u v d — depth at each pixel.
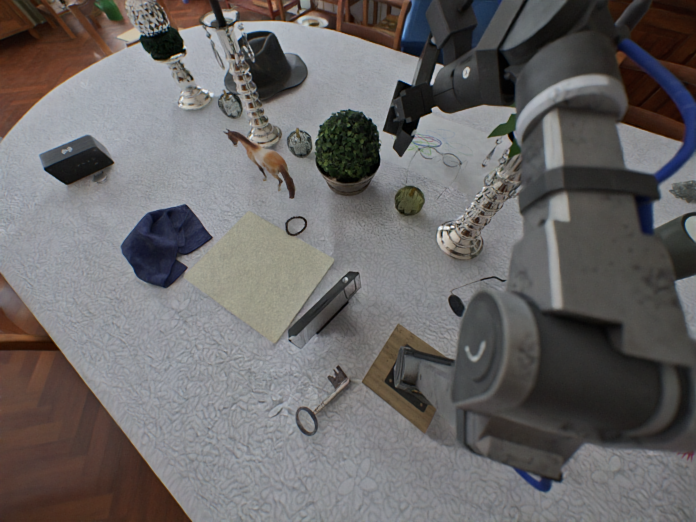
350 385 0.498
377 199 0.720
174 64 0.825
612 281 0.113
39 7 2.738
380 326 0.551
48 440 1.064
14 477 1.009
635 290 0.111
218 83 1.016
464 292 0.585
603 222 0.126
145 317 0.568
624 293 0.110
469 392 0.138
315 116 0.904
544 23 0.175
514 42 0.194
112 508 0.960
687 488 0.418
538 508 0.410
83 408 1.117
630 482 0.423
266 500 0.418
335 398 0.488
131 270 0.625
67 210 0.719
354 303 0.577
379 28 2.119
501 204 0.485
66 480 1.001
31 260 0.640
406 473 0.433
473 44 1.191
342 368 0.513
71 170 0.747
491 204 0.480
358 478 0.431
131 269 0.627
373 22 2.448
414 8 1.135
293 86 0.972
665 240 0.369
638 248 0.119
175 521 0.940
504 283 0.593
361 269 0.617
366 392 0.492
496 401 0.120
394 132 0.463
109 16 2.962
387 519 0.406
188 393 0.494
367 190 0.736
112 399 0.492
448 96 0.293
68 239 0.671
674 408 0.105
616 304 0.109
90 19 3.034
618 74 0.152
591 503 0.412
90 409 1.115
